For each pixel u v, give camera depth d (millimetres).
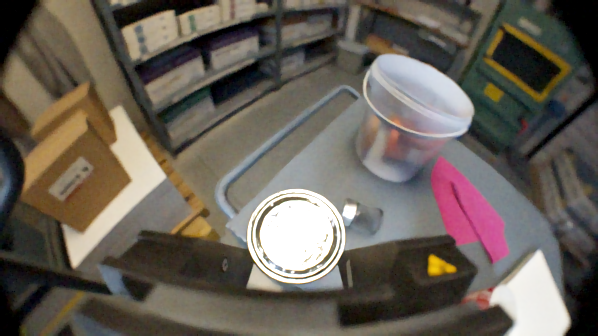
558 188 1135
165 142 1266
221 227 1176
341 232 131
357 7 2175
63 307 680
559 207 1047
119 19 766
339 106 1890
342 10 2345
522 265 279
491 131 1640
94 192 597
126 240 744
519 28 847
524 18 766
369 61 2640
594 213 722
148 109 1008
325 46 2644
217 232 1156
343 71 2338
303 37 1812
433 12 1701
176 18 832
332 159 427
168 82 1090
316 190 384
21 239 532
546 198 1276
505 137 1563
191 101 1353
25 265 136
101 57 827
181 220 1046
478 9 1207
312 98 1932
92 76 847
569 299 775
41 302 639
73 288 220
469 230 346
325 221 135
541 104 1045
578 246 936
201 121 1535
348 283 108
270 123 1691
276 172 1420
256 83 1871
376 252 73
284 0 1279
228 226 335
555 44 688
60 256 744
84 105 627
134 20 751
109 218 659
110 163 625
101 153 567
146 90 999
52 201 422
